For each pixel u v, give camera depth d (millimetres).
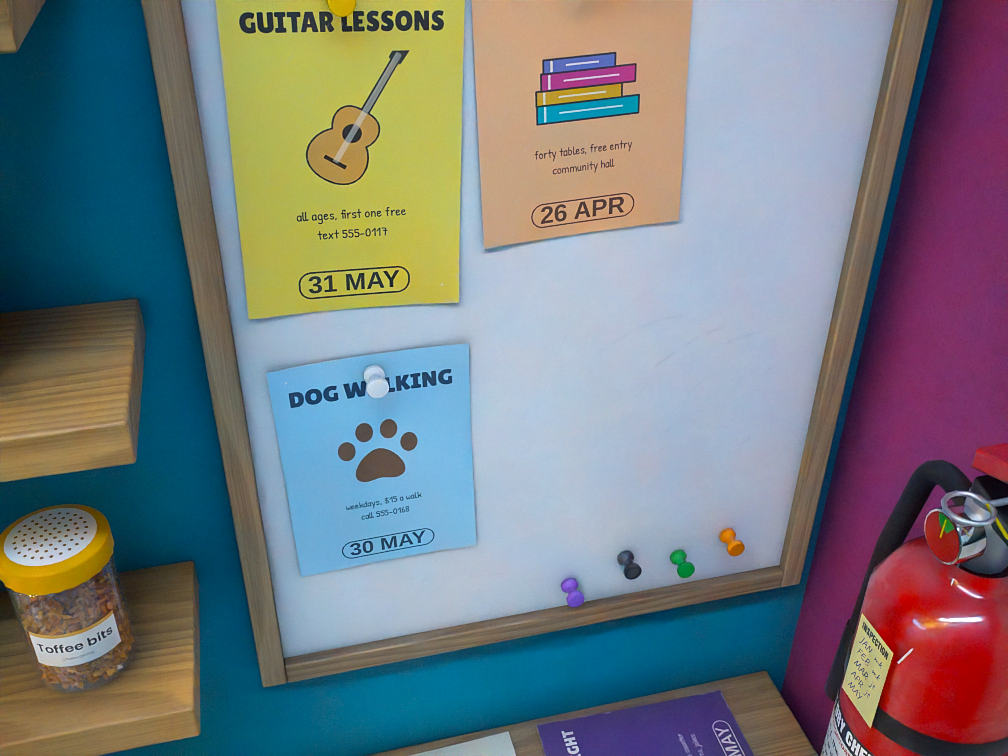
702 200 697
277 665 812
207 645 814
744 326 766
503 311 703
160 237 626
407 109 607
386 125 609
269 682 820
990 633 568
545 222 672
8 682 662
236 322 655
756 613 974
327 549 772
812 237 738
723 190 698
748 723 967
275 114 589
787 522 895
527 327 715
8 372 565
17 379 559
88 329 607
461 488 775
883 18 660
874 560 676
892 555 628
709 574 905
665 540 867
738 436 825
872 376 818
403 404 721
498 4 589
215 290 629
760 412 817
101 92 573
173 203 617
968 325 698
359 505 758
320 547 769
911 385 769
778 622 990
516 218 665
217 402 671
